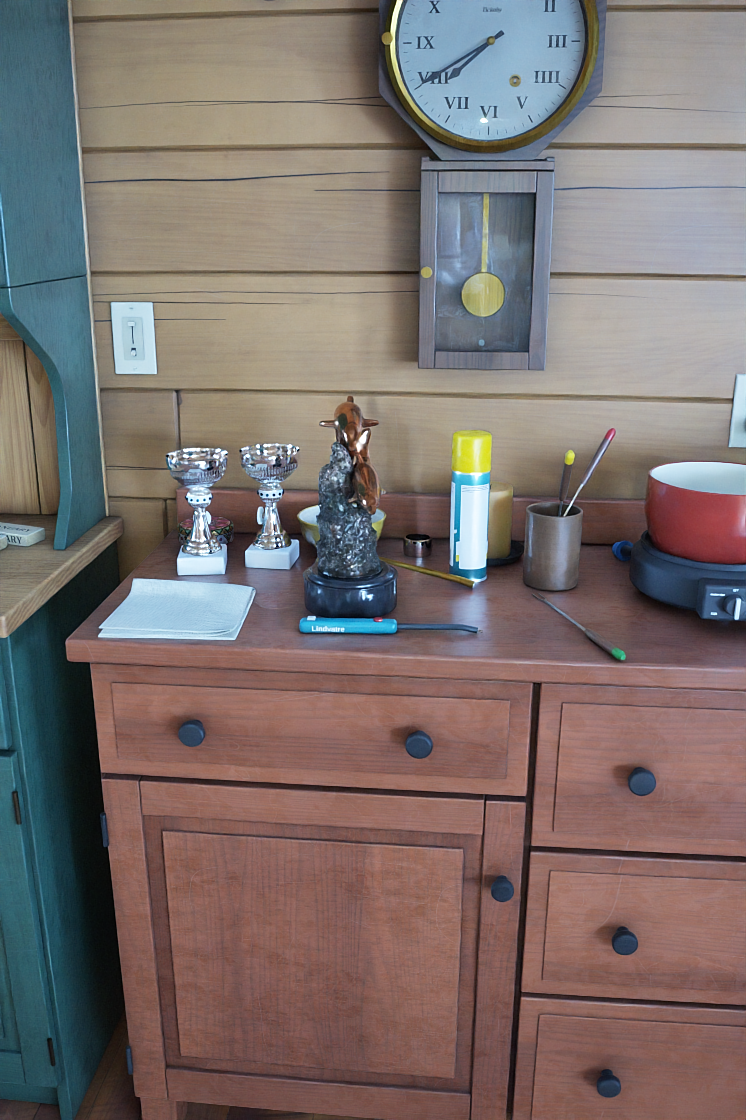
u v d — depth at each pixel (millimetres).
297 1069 1519
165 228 1605
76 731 1618
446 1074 1487
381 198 1558
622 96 1476
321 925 1424
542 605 1412
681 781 1290
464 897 1390
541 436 1648
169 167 1575
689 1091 1446
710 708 1257
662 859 1332
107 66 1536
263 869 1404
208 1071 1533
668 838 1320
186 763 1359
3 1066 1591
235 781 1376
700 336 1573
